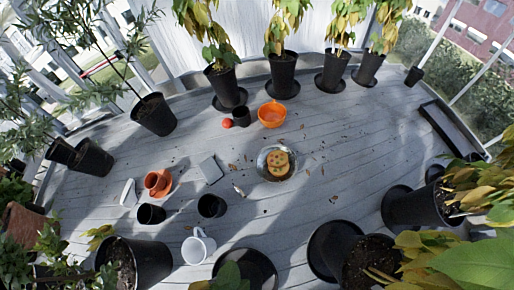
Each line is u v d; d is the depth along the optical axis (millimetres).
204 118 710
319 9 1165
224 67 621
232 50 509
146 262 222
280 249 380
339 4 429
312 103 762
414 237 107
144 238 352
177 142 621
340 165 550
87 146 408
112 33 770
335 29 546
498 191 98
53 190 351
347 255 215
